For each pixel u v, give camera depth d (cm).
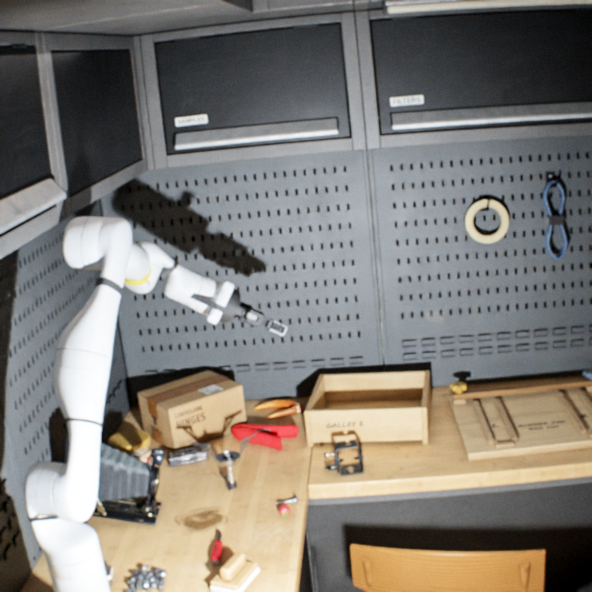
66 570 134.5
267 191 230.4
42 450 179.3
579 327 234.4
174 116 207.3
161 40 202.3
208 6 137.3
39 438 178.4
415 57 199.9
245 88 204.4
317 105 204.5
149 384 247.5
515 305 234.5
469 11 195.9
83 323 139.0
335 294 236.9
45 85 142.3
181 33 201.6
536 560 179.6
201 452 211.1
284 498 189.2
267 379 244.7
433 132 204.4
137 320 242.5
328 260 234.4
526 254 230.5
